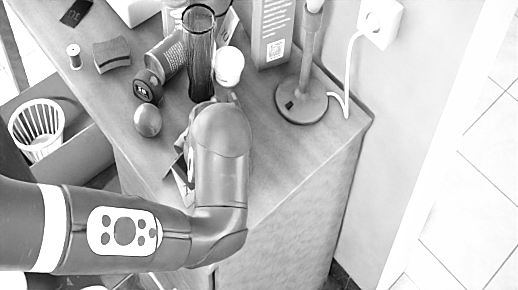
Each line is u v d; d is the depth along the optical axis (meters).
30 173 0.901
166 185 1.303
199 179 0.890
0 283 0.711
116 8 1.556
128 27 1.552
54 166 2.008
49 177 2.023
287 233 1.462
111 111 1.402
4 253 0.647
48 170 1.997
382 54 1.378
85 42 1.515
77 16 1.562
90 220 0.710
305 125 1.413
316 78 1.494
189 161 0.945
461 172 2.325
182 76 1.473
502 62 2.658
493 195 2.276
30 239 0.661
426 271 2.090
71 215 0.696
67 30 1.533
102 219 0.720
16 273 0.720
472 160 2.359
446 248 2.143
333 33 1.487
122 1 1.502
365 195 1.693
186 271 1.413
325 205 1.558
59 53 1.490
